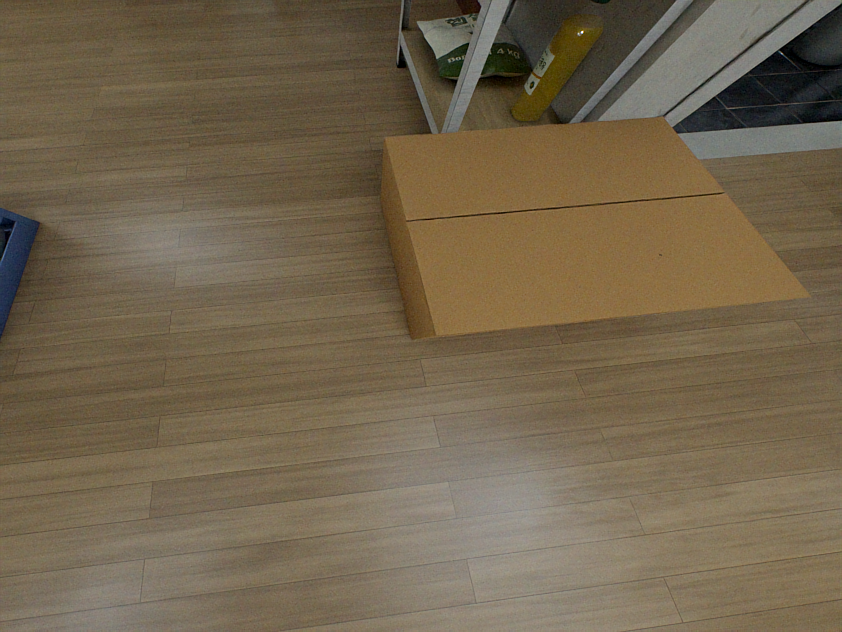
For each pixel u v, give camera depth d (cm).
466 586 45.7
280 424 54.8
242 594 45.3
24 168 80.1
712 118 87.5
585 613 44.4
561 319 39.0
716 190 47.6
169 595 45.3
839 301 64.3
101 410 55.8
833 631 43.6
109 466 52.2
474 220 45.3
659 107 60.4
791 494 50.3
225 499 50.2
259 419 55.1
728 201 46.7
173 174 79.2
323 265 68.1
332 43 103.0
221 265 68.1
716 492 50.5
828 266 67.8
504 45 71.8
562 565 46.6
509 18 85.0
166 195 76.3
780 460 52.3
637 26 51.3
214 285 66.1
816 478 51.2
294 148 82.9
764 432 54.1
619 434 54.0
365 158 81.4
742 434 54.0
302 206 74.9
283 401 56.4
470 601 45.0
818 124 85.6
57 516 49.3
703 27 44.4
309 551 47.4
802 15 43.2
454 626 43.9
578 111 66.6
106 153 82.3
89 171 79.7
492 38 44.8
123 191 76.9
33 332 61.9
